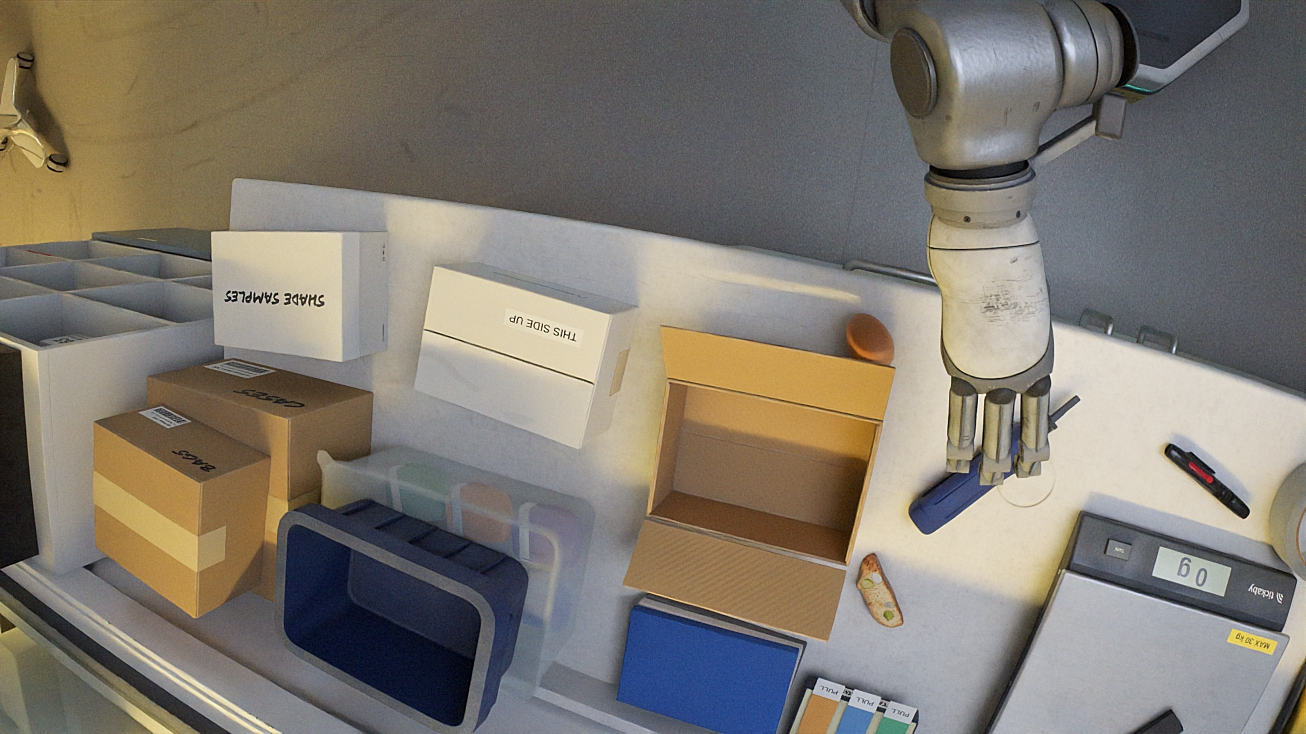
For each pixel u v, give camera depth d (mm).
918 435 675
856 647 747
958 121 335
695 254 746
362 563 877
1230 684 508
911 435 678
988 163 345
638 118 1585
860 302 677
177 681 847
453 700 763
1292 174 932
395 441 984
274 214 1002
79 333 1216
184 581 839
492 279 773
